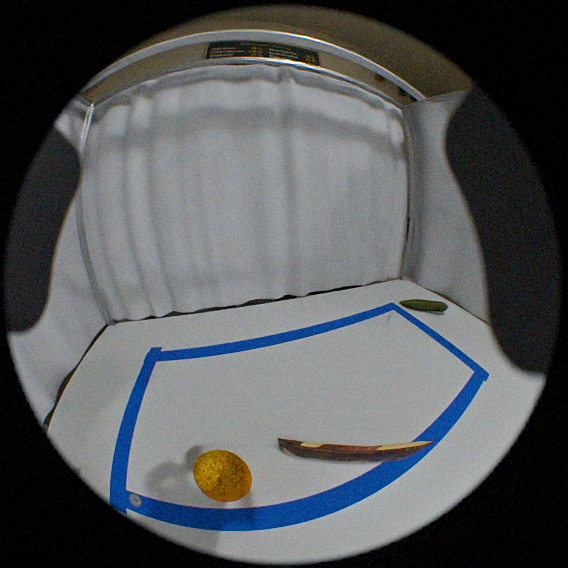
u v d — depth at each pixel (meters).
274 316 0.465
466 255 0.376
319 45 0.138
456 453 0.070
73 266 0.257
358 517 0.050
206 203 0.396
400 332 0.358
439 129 0.285
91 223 0.292
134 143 0.252
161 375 0.261
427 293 0.528
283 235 0.503
